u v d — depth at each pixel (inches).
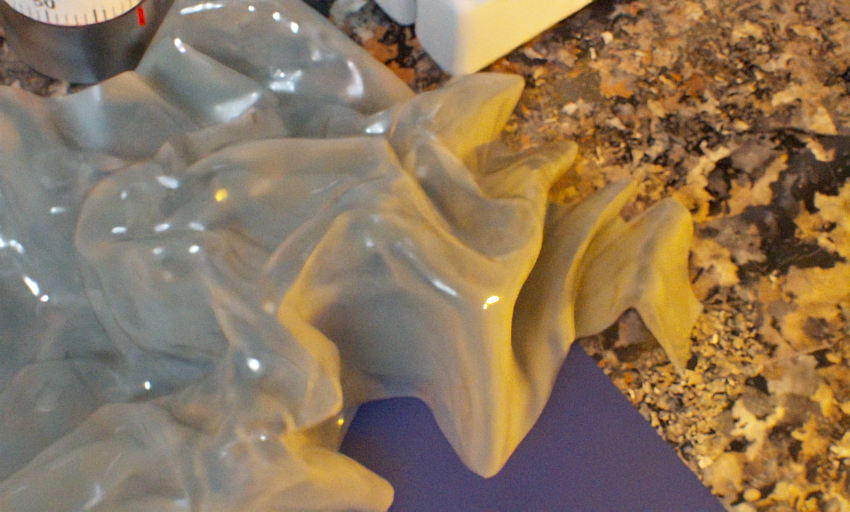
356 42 26.61
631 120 25.97
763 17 26.94
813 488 23.11
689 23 26.87
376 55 26.49
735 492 23.07
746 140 25.82
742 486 23.11
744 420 23.58
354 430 23.39
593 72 26.39
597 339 24.15
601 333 24.20
